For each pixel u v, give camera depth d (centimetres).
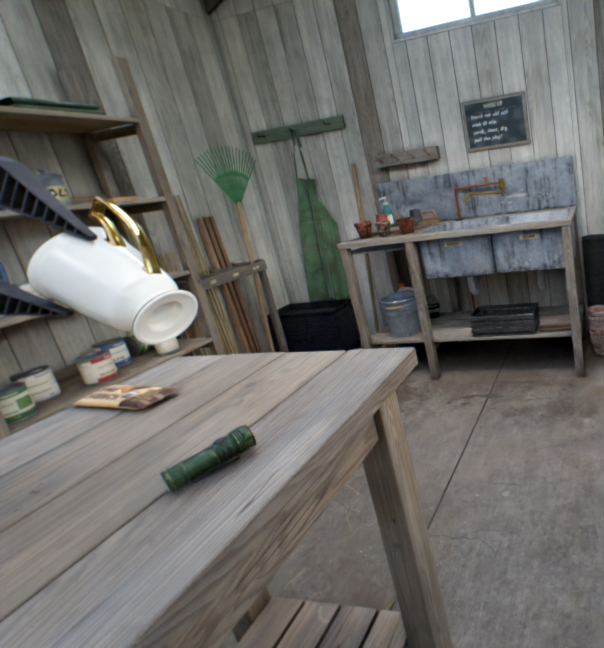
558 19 241.4
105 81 221.9
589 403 206.6
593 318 245.1
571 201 264.4
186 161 261.0
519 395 223.3
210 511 45.2
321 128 288.4
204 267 267.3
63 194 181.0
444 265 237.6
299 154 299.5
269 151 303.9
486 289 297.2
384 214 269.3
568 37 242.8
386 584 127.9
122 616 34.8
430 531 144.9
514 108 258.7
